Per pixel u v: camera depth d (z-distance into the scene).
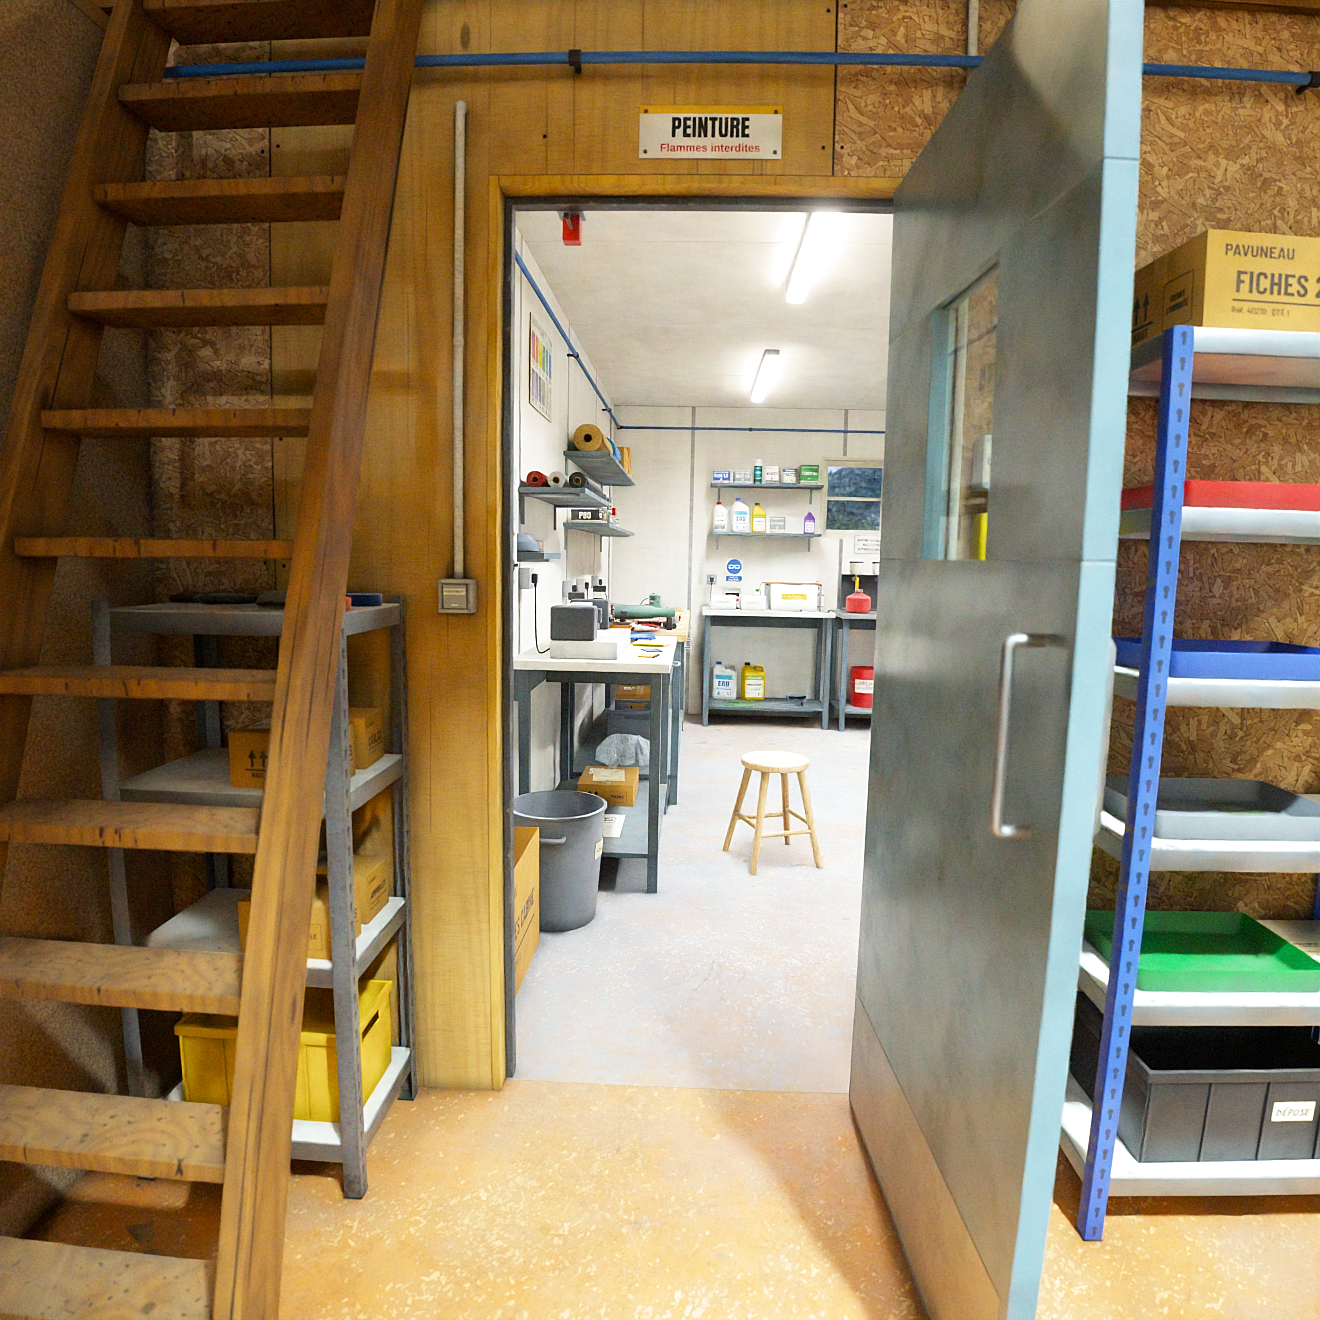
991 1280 1.138
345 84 1.520
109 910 1.766
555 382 4.015
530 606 3.560
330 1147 1.647
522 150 1.764
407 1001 1.982
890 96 1.721
